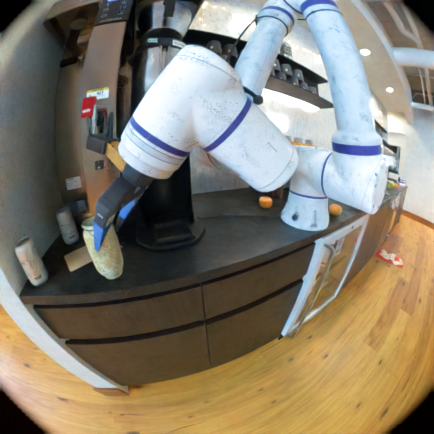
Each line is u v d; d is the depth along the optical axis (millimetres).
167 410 436
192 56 131
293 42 874
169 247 447
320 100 958
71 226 435
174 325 428
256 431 312
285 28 259
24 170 285
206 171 998
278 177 233
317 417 297
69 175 491
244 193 1006
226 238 517
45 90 303
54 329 264
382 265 1364
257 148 202
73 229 444
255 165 219
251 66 281
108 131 221
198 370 622
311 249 580
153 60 324
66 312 274
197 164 962
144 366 459
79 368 310
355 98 253
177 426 345
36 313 228
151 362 462
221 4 578
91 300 280
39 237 357
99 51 227
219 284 436
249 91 183
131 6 184
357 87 235
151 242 461
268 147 205
